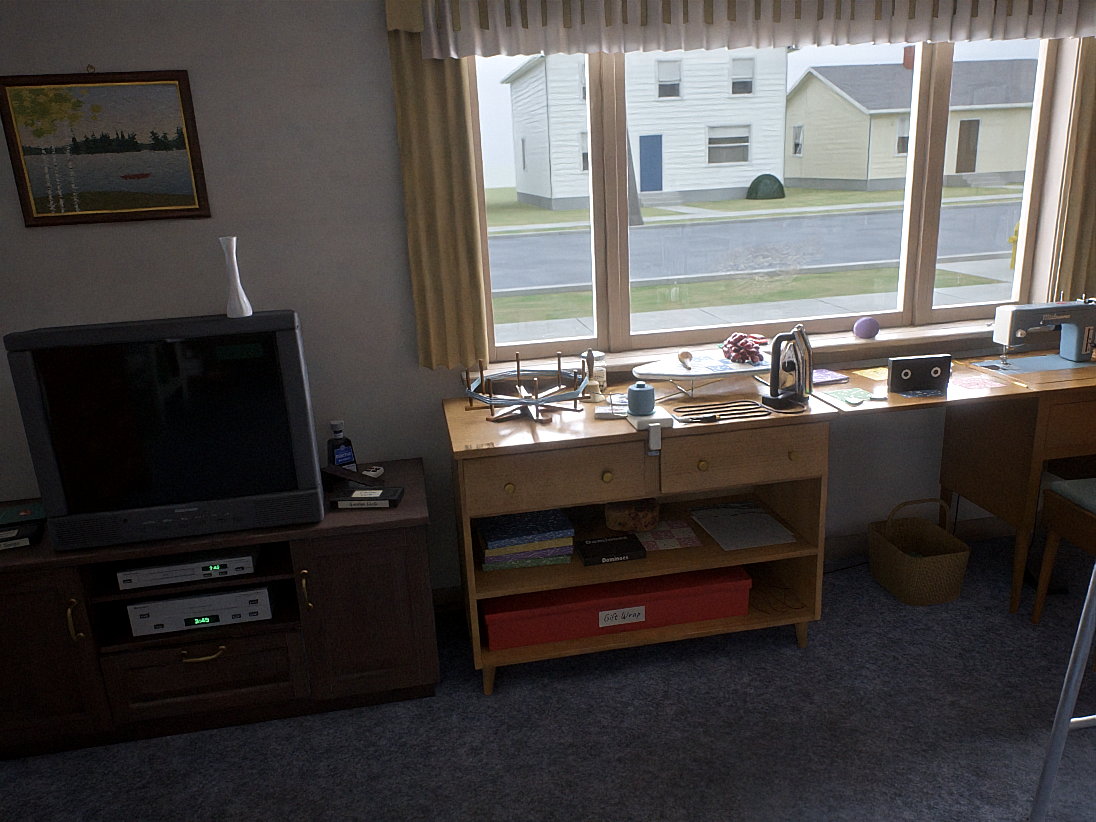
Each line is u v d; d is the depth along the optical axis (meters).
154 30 2.309
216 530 2.186
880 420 3.052
